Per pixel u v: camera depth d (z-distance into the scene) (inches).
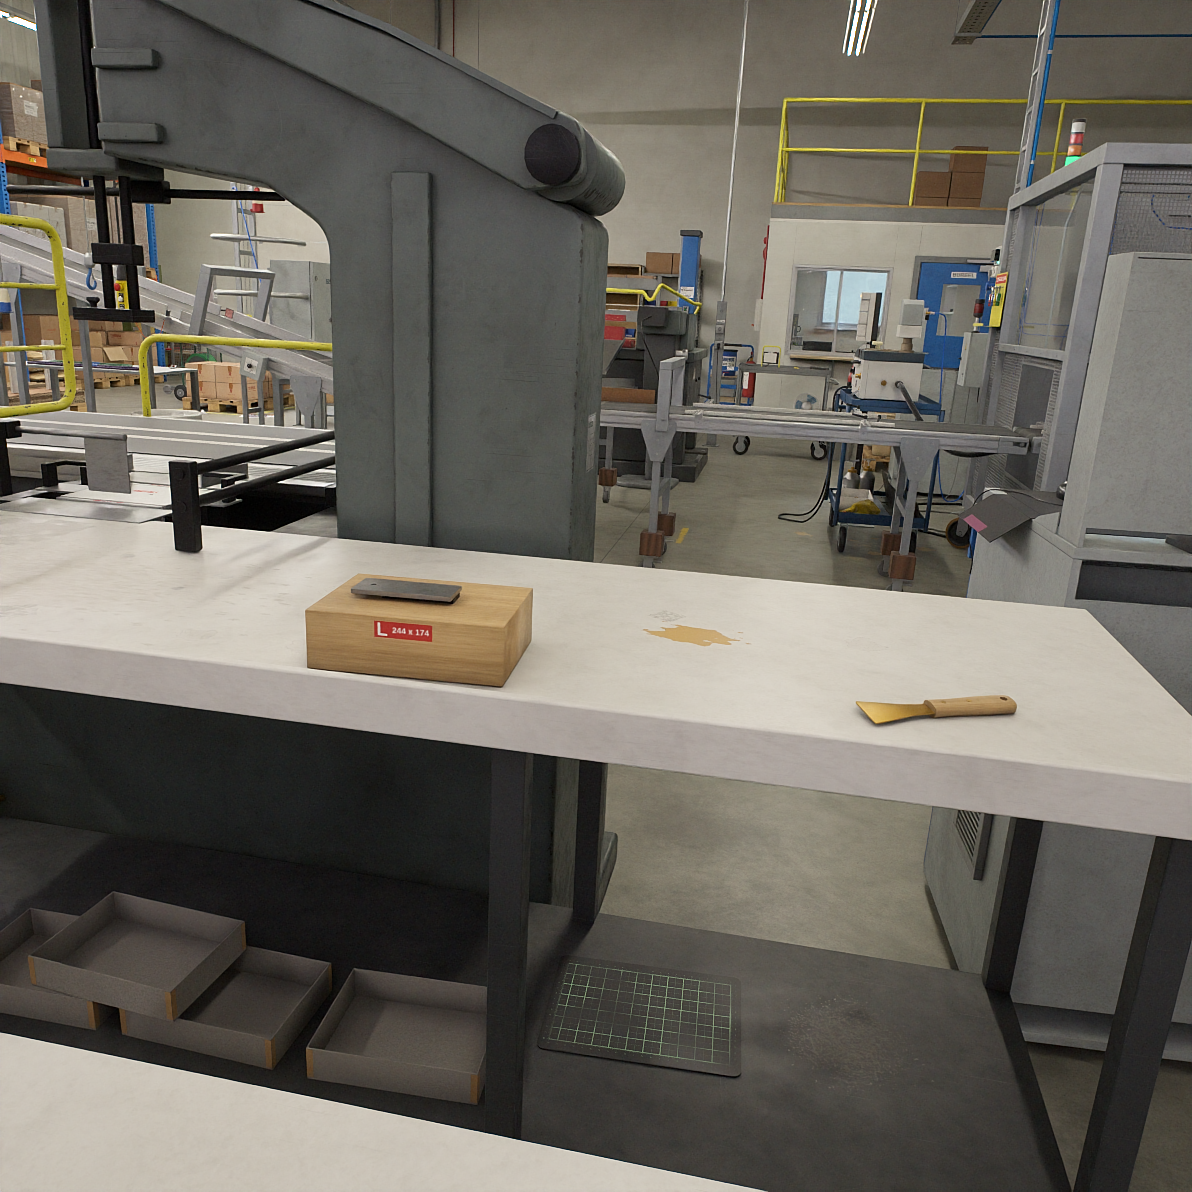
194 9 63.91
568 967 63.56
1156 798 35.46
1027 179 274.16
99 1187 23.07
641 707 43.34
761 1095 53.99
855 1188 48.47
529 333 67.61
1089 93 516.08
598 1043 57.11
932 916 92.69
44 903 67.78
